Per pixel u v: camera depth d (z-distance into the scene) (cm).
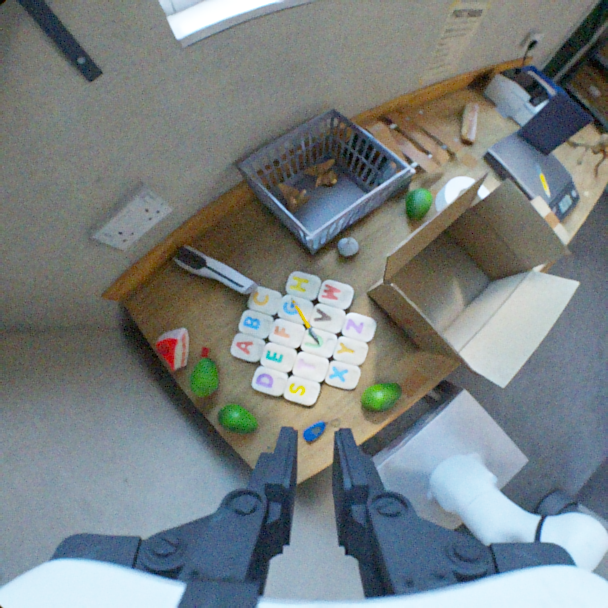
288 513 5.4
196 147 35.8
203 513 43.4
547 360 139.2
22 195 19.9
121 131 24.2
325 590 43.4
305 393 52.1
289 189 53.6
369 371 54.1
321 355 52.8
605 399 133.4
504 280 48.9
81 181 25.9
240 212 58.5
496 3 26.6
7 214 19.8
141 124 25.4
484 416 50.5
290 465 6.4
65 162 21.7
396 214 57.8
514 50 51.6
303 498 80.2
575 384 136.3
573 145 59.5
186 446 57.6
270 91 33.7
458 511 36.9
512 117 61.6
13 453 20.4
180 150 34.1
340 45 30.3
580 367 137.6
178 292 56.7
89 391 43.5
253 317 54.7
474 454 49.0
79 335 51.2
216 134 35.9
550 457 130.7
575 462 128.6
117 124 22.9
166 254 54.2
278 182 54.5
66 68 12.4
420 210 52.1
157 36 15.7
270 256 57.2
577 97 110.1
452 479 43.6
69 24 8.5
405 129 55.5
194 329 55.7
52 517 18.6
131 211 35.1
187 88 24.9
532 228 36.0
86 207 30.0
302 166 59.3
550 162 54.0
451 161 59.4
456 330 48.8
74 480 26.6
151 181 35.6
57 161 20.7
